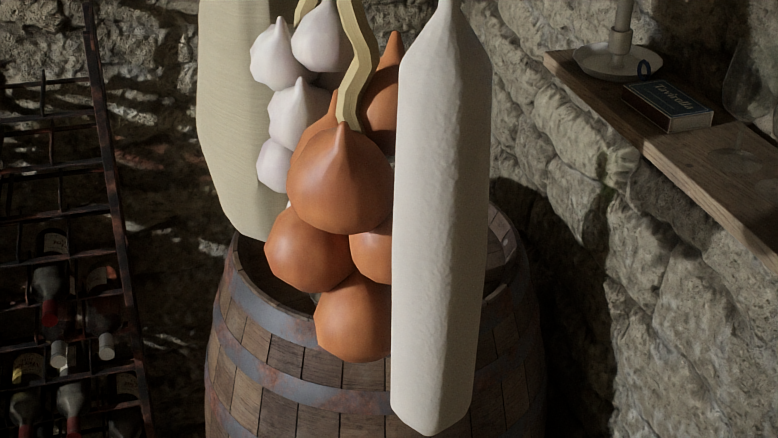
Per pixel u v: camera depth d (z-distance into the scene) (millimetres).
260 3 923
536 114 1879
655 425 1592
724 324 1362
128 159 2139
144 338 2399
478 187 438
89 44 1728
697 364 1438
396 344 488
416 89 411
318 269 616
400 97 428
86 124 1990
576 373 1867
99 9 1968
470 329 482
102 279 2104
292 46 702
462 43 406
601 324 1728
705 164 1127
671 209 1448
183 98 2115
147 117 2102
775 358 1275
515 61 1970
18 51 1963
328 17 689
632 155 1583
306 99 702
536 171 1945
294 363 1531
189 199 2229
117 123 2087
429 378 486
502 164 2121
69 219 2034
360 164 552
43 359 2108
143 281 2335
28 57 1974
